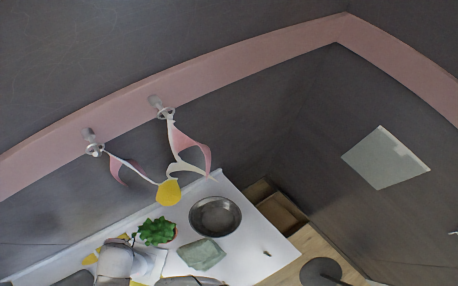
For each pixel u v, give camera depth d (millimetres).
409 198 694
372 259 1240
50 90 257
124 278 438
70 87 274
